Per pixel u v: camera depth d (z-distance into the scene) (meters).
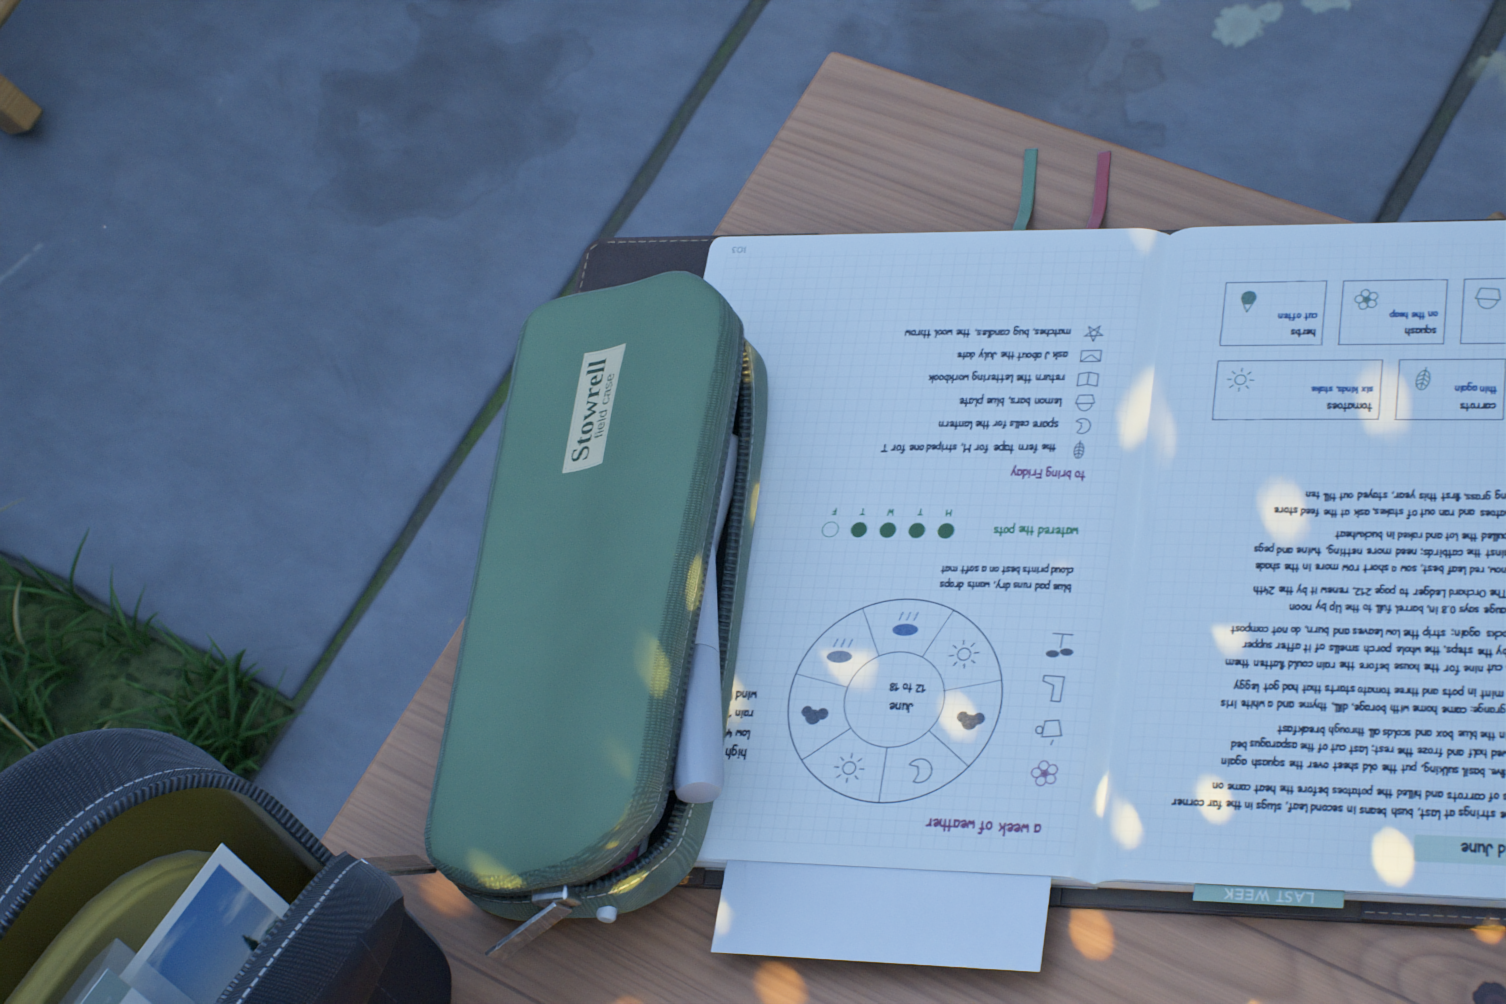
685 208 1.935
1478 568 0.829
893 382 0.914
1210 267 0.902
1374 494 0.850
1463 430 0.851
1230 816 0.814
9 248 2.086
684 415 0.877
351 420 1.928
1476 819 0.794
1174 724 0.832
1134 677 0.844
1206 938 0.810
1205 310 0.895
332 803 1.791
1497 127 1.791
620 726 0.828
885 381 0.915
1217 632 0.842
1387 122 1.815
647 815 0.821
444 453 1.895
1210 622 0.845
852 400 0.915
